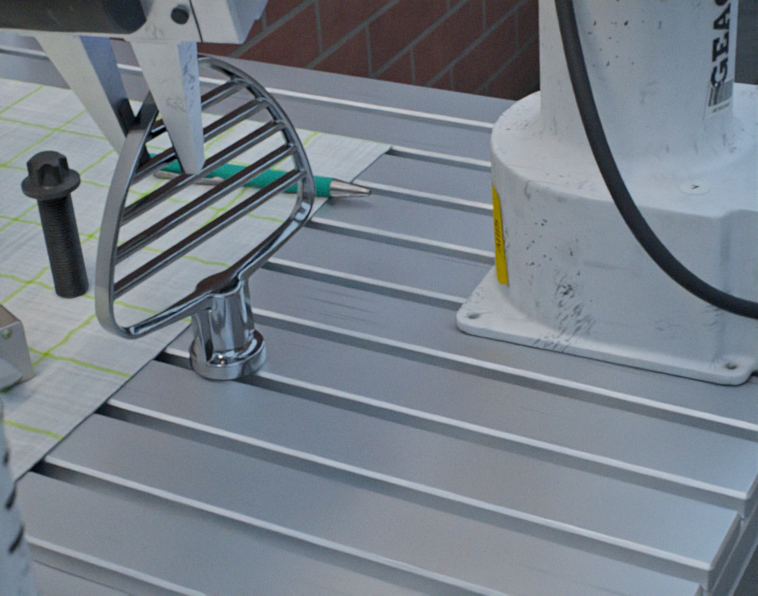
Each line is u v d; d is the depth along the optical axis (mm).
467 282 725
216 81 945
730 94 647
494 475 603
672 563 558
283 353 686
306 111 898
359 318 706
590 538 571
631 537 567
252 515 593
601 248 639
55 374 682
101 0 491
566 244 646
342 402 659
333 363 676
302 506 595
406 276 734
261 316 718
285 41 1770
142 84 948
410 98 903
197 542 582
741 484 588
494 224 691
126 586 575
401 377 664
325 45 1853
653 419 626
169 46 557
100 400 663
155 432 643
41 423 652
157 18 519
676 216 616
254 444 633
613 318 653
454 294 717
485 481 600
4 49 1017
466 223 773
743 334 641
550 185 640
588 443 616
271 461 634
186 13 513
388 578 569
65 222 717
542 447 618
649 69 618
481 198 794
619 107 628
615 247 635
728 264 625
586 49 622
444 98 899
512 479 600
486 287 710
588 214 633
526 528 584
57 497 611
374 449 622
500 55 2325
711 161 643
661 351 651
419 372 666
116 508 602
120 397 666
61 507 605
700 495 592
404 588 553
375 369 670
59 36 564
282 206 799
